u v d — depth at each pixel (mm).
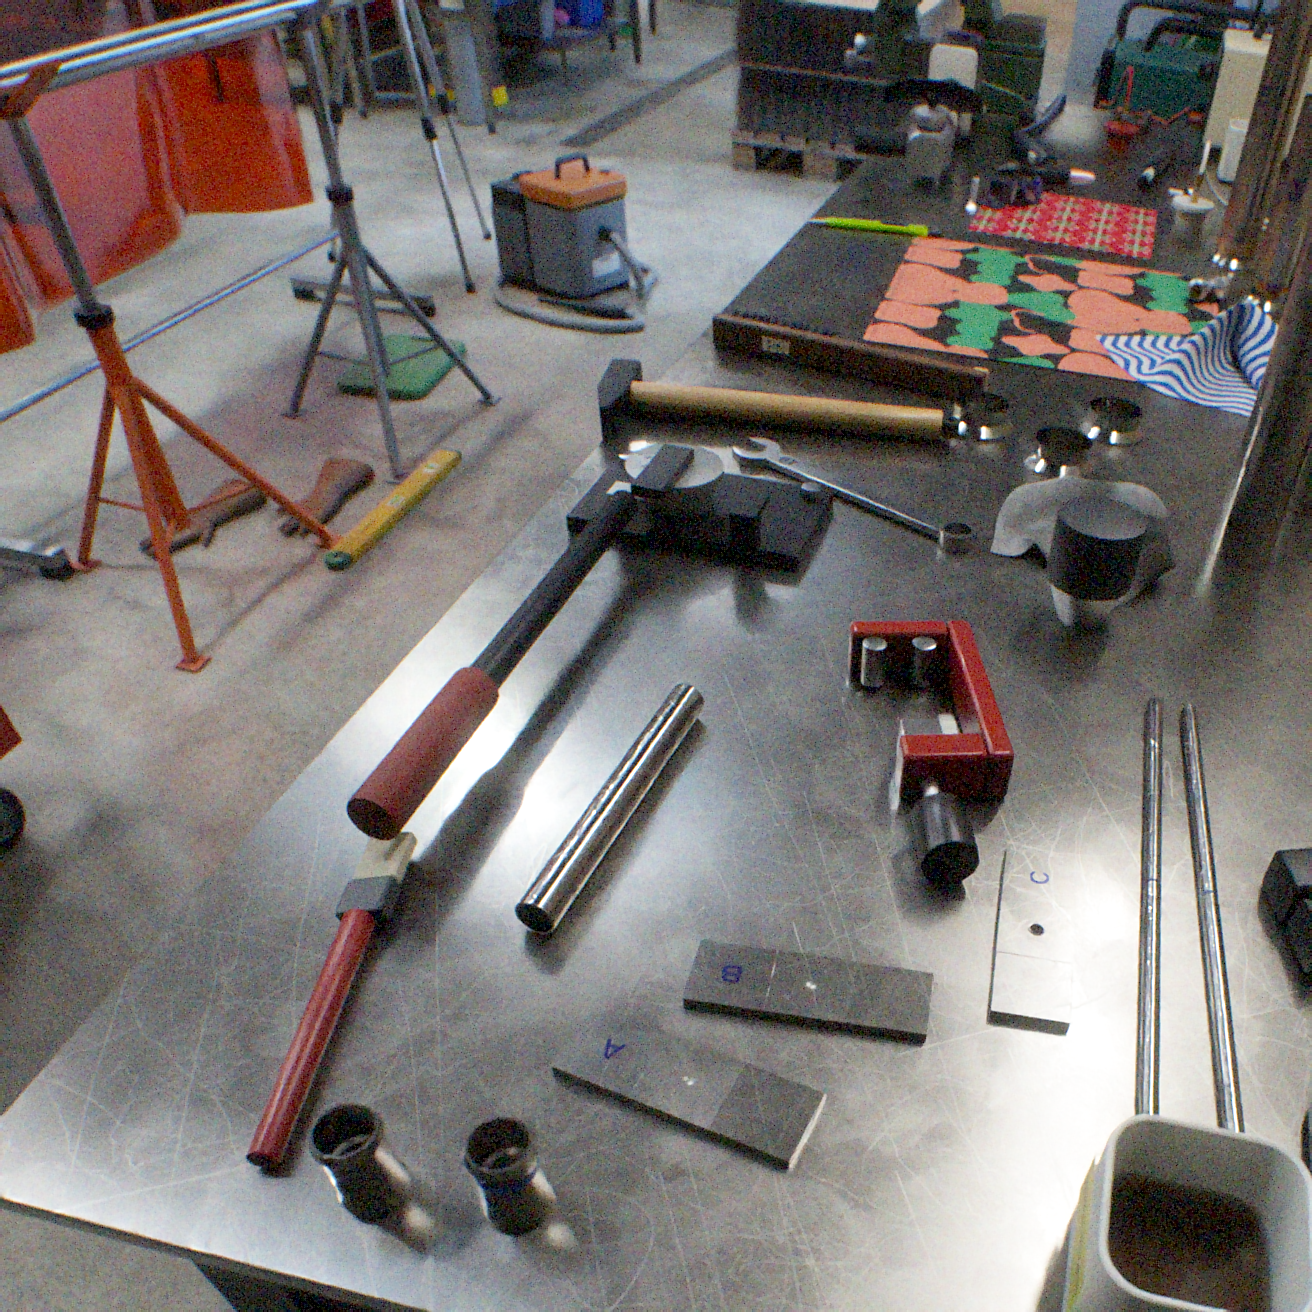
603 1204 455
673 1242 447
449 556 2458
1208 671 752
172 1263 1346
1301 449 786
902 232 1340
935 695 707
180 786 1903
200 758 1955
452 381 3067
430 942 539
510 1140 437
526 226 3422
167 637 2183
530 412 2971
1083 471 927
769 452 898
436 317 3368
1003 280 1250
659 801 620
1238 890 611
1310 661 772
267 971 519
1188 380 1083
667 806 617
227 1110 469
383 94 4942
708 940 547
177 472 2623
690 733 662
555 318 3365
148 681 2087
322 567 2391
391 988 519
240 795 1900
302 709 2066
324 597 2316
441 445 2807
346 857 572
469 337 3282
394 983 521
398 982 521
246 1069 483
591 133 4960
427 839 585
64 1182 440
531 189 3307
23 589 2258
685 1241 447
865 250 1288
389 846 562
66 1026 1560
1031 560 831
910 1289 442
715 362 1032
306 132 4669
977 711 644
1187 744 682
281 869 563
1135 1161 443
